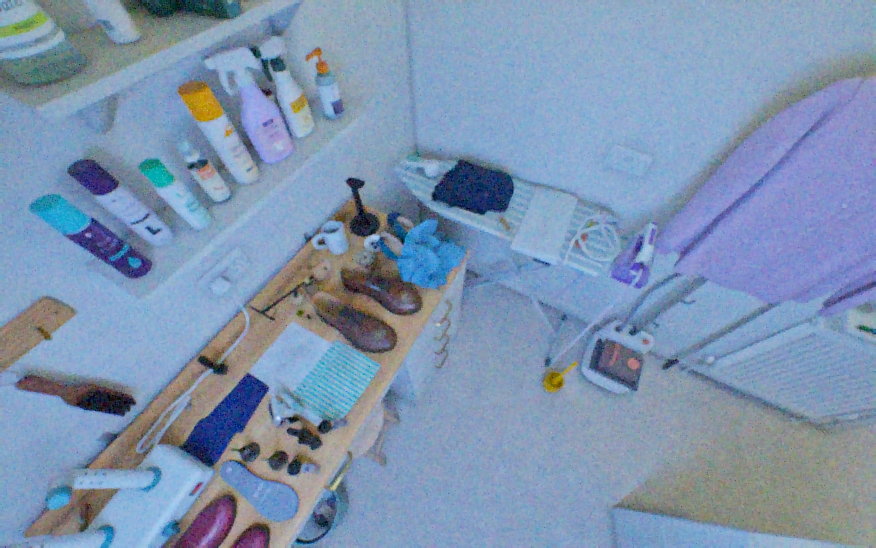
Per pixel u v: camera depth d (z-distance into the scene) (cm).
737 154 82.9
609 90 102.5
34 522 73.3
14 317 57.4
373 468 158.4
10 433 64.0
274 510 78.4
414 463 159.7
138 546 69.1
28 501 72.0
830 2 70.2
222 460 84.5
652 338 169.7
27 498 71.6
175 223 69.2
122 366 78.0
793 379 145.0
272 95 77.2
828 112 67.6
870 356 118.7
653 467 160.0
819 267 90.1
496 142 136.5
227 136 66.3
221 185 69.7
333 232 119.7
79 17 49.9
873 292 85.0
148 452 85.2
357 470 157.9
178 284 81.8
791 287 98.0
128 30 47.3
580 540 144.7
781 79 82.5
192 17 53.3
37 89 41.5
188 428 88.4
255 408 91.1
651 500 152.8
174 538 75.9
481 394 177.5
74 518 77.7
